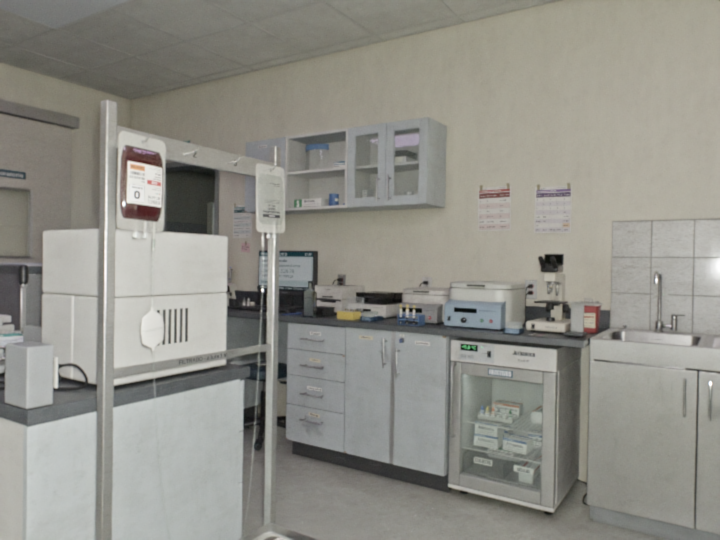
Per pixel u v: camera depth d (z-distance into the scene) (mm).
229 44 4142
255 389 4477
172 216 9639
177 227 9724
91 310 1502
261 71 4657
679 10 3034
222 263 1793
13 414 1294
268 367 1679
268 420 1679
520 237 3497
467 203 3685
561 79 3365
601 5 3246
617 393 2648
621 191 3188
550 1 3379
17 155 4638
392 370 3204
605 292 3232
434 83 3813
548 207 3403
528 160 3471
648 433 2578
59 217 4939
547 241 3408
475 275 3654
